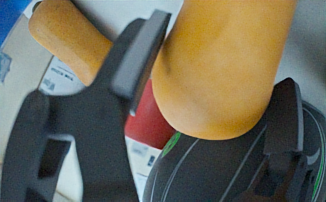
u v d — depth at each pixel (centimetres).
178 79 5.7
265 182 5.6
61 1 7.7
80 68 13.1
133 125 21.6
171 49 5.7
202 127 6.4
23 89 187.2
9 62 105.3
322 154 7.2
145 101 22.7
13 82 153.4
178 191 10.4
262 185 5.5
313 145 7.7
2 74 101.7
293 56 6.8
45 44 9.3
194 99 5.6
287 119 5.4
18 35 124.2
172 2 7.8
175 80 5.8
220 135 6.7
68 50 10.8
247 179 8.2
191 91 5.5
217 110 5.5
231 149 10.1
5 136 151.3
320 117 9.1
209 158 10.7
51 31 8.5
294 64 7.4
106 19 11.8
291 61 7.3
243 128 6.3
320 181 6.1
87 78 14.4
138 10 9.6
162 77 6.5
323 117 9.0
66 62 12.1
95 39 12.3
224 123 5.9
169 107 6.9
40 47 193.9
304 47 5.5
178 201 9.9
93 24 13.3
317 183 6.1
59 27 8.7
